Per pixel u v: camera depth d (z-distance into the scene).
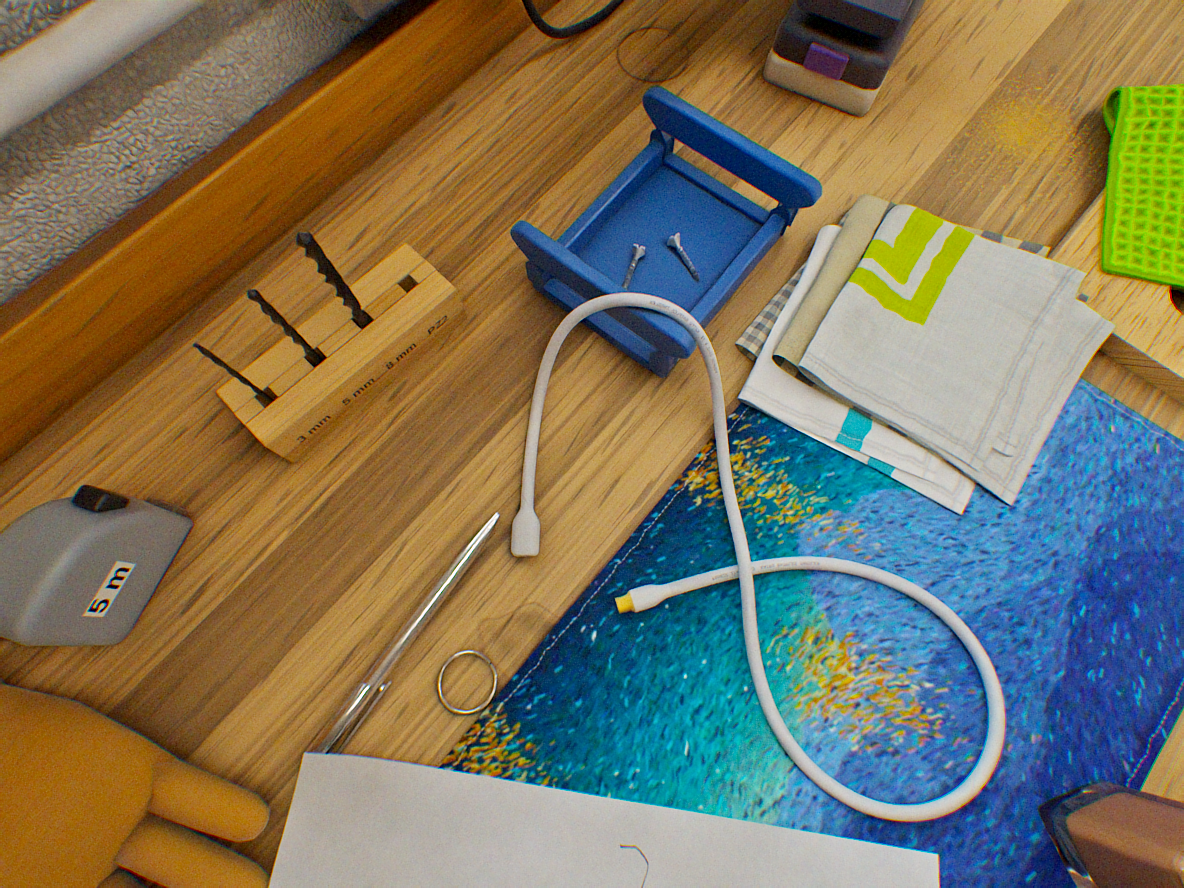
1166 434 0.345
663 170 0.397
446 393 0.356
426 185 0.402
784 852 0.282
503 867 0.280
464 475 0.340
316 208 0.397
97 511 0.281
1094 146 0.411
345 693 0.305
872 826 0.285
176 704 0.304
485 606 0.318
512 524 0.322
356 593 0.320
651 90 0.361
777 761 0.294
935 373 0.338
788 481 0.337
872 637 0.311
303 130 0.355
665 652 0.309
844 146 0.412
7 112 0.247
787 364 0.349
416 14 0.368
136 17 0.260
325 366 0.326
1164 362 0.344
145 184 0.324
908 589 0.313
